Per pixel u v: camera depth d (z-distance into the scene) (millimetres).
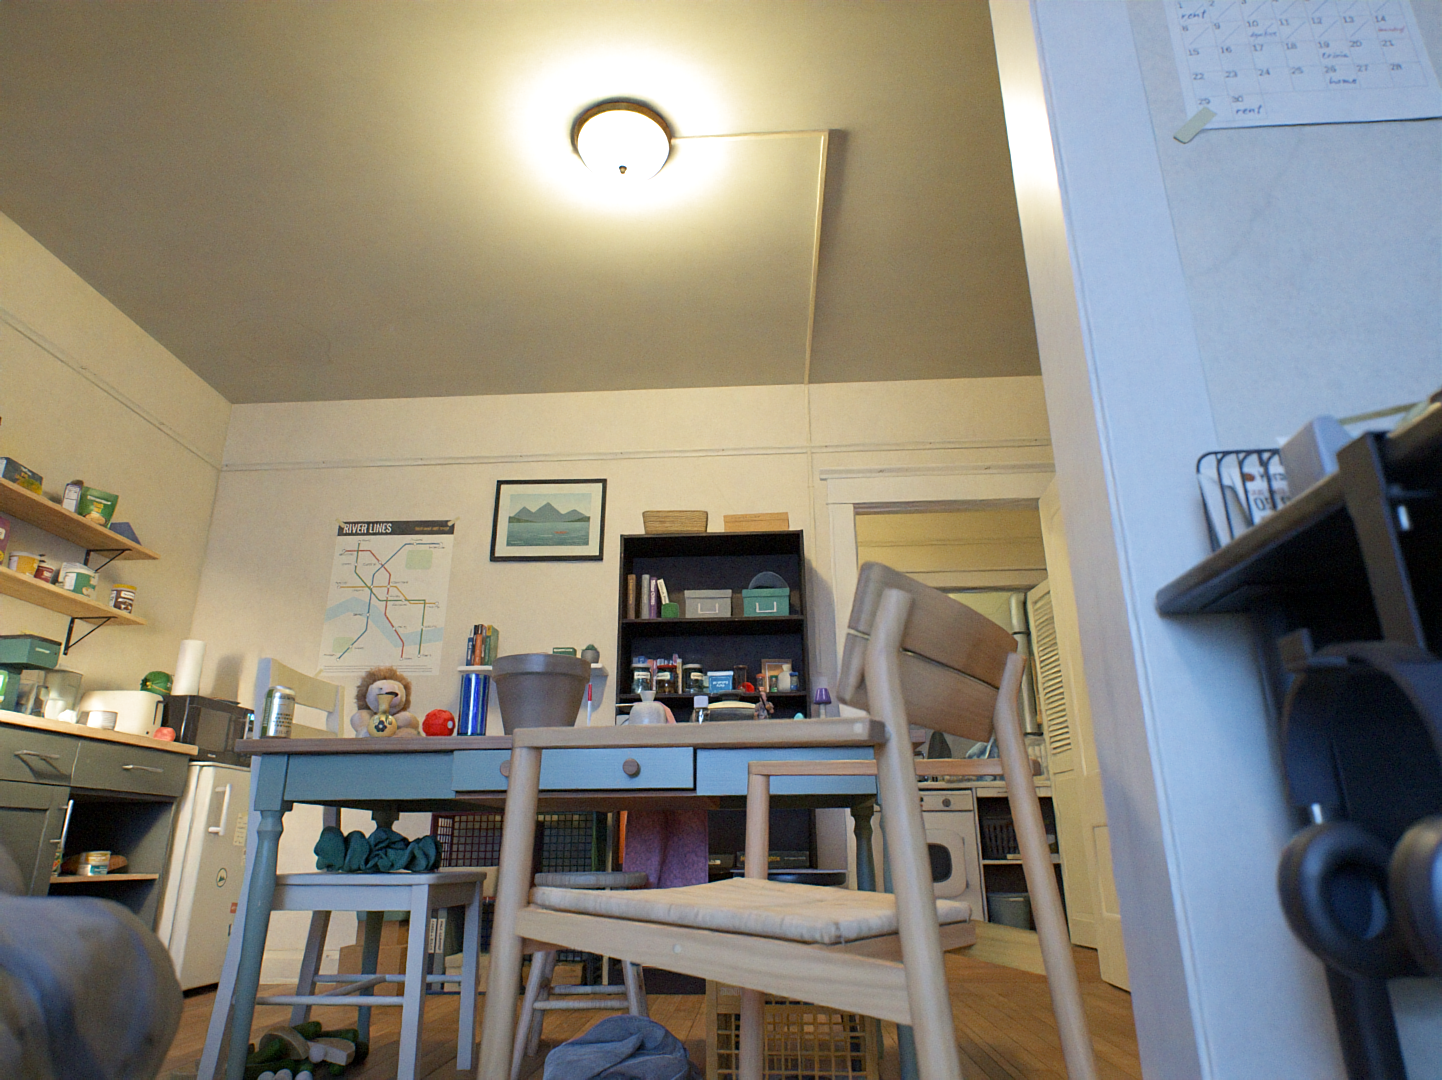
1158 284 1023
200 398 4439
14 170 3096
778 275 3688
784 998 3276
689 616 3850
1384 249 1034
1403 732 770
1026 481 4284
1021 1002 3152
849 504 4302
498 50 2647
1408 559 726
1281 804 837
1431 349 990
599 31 2589
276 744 1987
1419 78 1104
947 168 3117
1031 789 1221
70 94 2789
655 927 974
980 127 2942
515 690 2182
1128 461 956
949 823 5475
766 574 3991
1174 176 1083
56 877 2848
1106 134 1094
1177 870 830
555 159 3064
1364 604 807
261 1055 2118
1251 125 1097
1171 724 866
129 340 3946
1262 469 853
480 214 3325
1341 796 749
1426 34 1129
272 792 1987
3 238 3297
